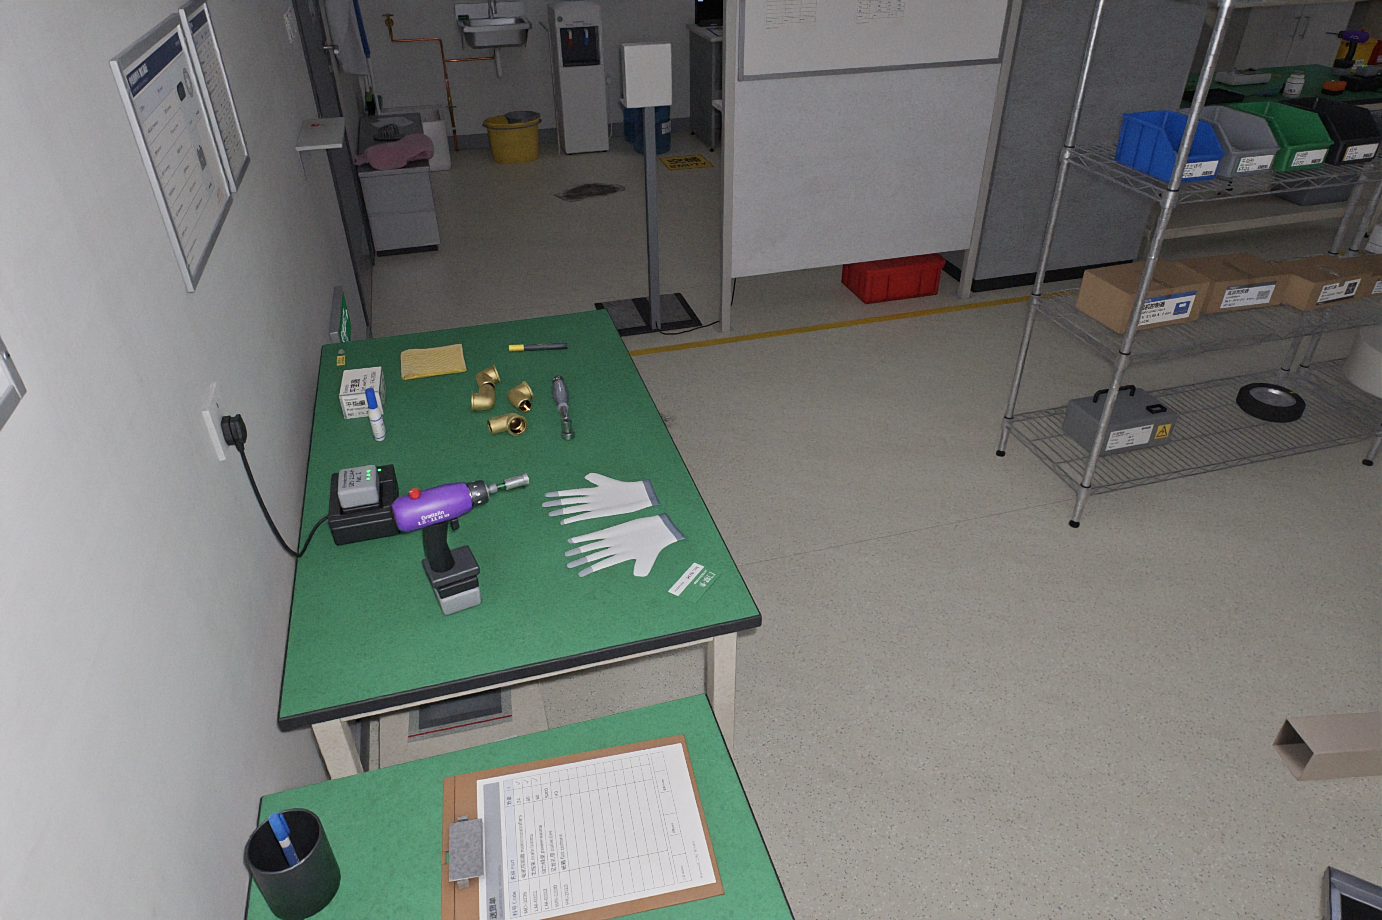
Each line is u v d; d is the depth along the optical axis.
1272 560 2.637
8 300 0.774
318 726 1.311
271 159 2.176
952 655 2.335
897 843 1.893
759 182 3.598
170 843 0.921
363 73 4.560
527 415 1.915
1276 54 7.040
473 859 1.055
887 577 2.588
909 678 2.271
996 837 1.903
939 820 1.937
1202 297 2.579
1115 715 2.169
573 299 4.228
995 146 3.801
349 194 4.001
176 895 0.915
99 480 0.897
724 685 1.518
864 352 3.756
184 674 1.039
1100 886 1.811
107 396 0.951
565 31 5.922
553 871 1.051
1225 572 2.595
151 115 1.249
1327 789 1.993
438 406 1.950
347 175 4.057
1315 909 1.768
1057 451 3.125
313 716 1.259
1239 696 2.214
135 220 1.131
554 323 2.291
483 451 1.801
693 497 1.666
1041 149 3.929
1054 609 2.474
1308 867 1.841
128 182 1.129
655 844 1.078
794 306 4.144
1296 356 3.697
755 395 3.465
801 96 3.457
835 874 1.836
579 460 1.771
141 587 0.957
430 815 1.117
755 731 2.137
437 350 2.157
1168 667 2.295
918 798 1.982
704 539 1.564
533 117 6.028
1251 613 2.455
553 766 1.173
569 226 5.062
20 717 0.685
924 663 2.313
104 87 1.099
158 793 0.913
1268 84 4.560
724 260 3.731
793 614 2.465
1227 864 1.848
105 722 0.823
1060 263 4.294
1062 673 2.281
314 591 1.460
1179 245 4.747
